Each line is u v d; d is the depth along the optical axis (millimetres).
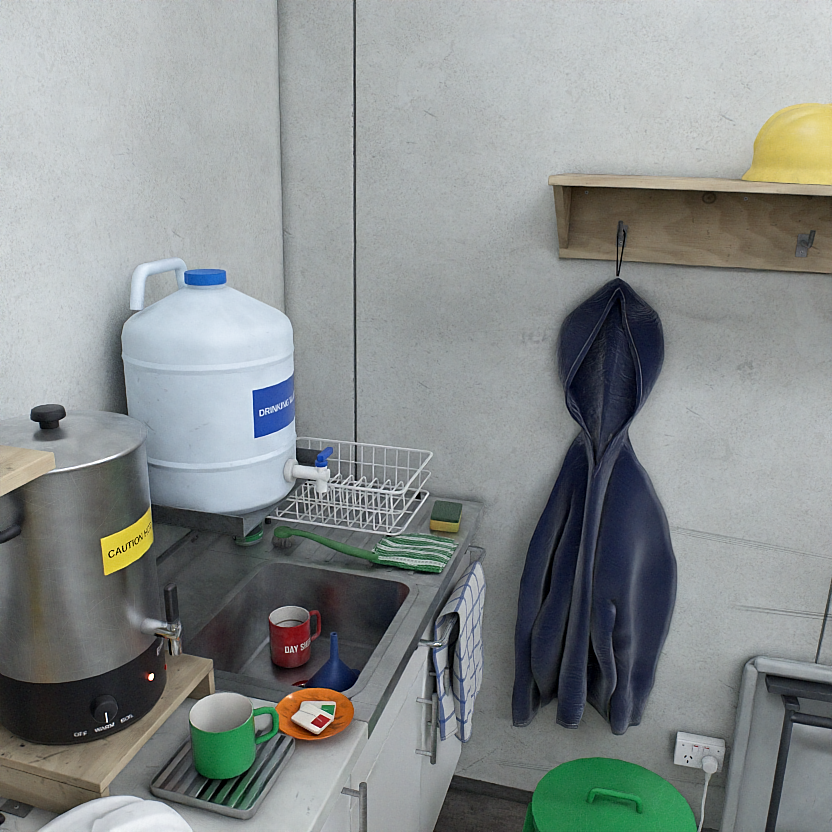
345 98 1838
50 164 1192
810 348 1713
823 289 1673
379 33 1776
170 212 1505
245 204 1775
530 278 1838
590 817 1601
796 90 1583
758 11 1563
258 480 1345
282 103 1882
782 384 1749
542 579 1941
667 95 1652
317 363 2046
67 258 1250
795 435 1772
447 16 1727
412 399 2002
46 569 969
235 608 1566
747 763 1964
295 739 1184
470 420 1975
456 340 1928
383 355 1991
